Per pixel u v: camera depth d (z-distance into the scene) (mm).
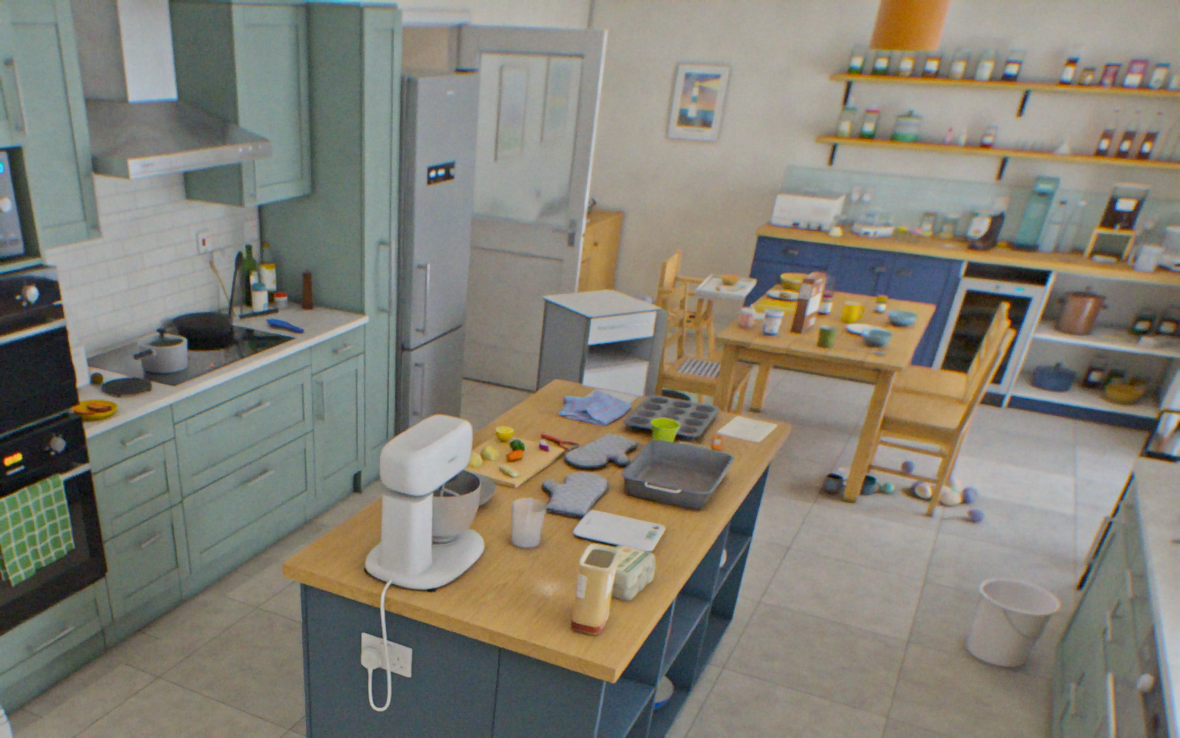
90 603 3514
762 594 4250
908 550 4643
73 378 3106
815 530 4801
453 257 4927
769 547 4633
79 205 3296
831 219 6499
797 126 6707
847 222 6819
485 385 6548
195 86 3852
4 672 3252
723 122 6918
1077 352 6482
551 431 3308
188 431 3691
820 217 6525
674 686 3442
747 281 5933
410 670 2460
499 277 6209
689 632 3054
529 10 6236
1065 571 4502
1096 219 6133
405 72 4441
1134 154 5906
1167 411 3896
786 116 6711
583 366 4868
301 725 3393
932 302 6314
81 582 3404
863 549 4640
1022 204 6284
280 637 3864
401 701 2536
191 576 4072
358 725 2665
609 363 4999
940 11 4389
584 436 3276
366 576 2428
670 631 3054
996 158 6246
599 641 2202
